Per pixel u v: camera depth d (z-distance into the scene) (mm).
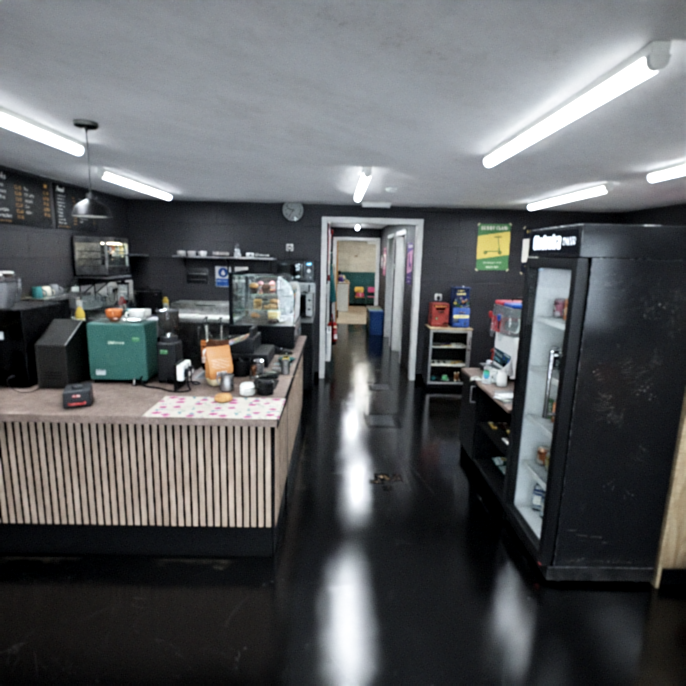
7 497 2507
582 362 2191
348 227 10884
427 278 6103
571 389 2216
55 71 1690
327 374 6549
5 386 2604
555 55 1452
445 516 3038
